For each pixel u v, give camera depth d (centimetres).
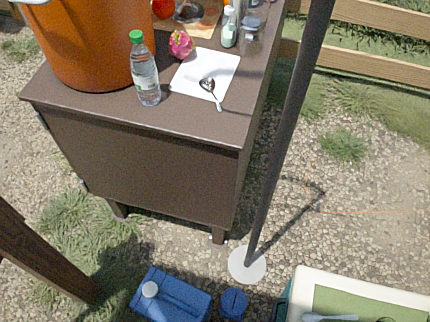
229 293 136.4
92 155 116.1
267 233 166.6
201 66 101.9
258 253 160.1
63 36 78.4
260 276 154.3
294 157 191.2
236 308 133.1
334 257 160.5
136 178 121.8
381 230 167.5
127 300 148.5
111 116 91.3
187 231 166.1
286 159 190.4
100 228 164.7
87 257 156.4
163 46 107.0
